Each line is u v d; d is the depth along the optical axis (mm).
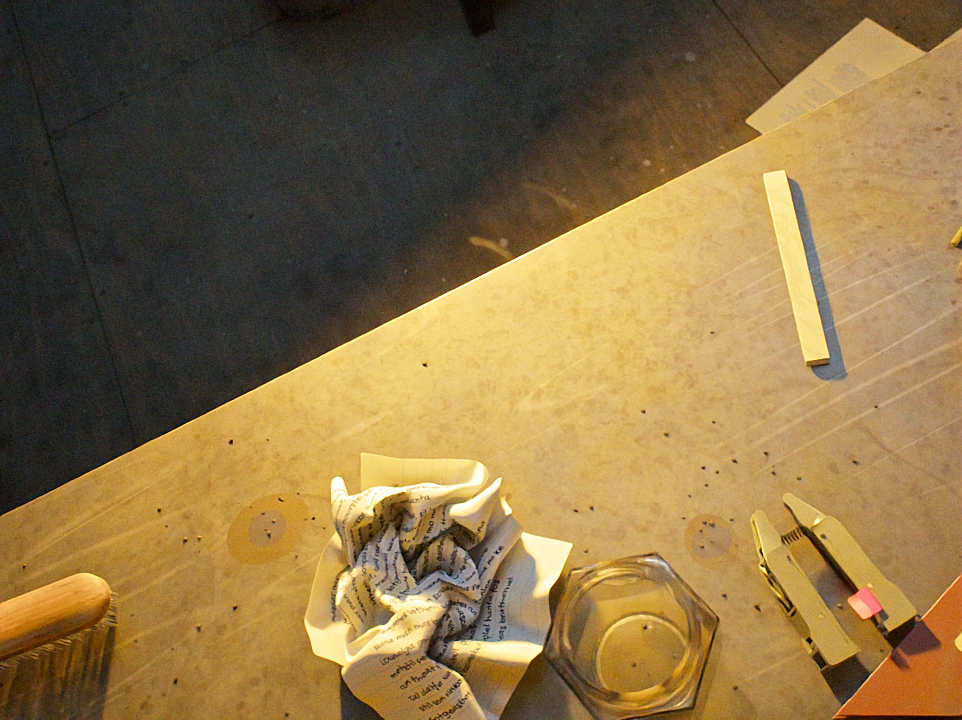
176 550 612
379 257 1758
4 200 2023
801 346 573
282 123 1937
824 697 497
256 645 575
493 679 525
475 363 617
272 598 585
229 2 2109
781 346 577
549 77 1835
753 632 517
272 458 622
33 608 575
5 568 634
